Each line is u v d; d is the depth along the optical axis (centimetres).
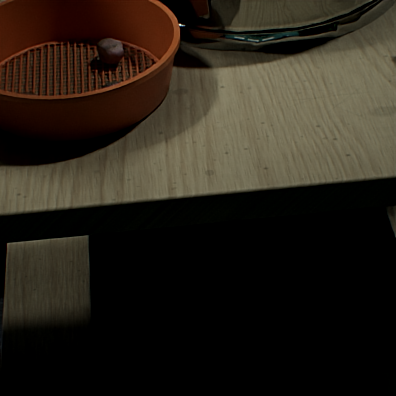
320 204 91.0
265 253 154.3
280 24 104.7
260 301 154.0
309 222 158.4
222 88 101.2
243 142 94.6
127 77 103.4
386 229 144.3
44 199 90.0
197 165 92.4
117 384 143.6
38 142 96.1
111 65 104.5
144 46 106.2
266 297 154.5
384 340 147.1
